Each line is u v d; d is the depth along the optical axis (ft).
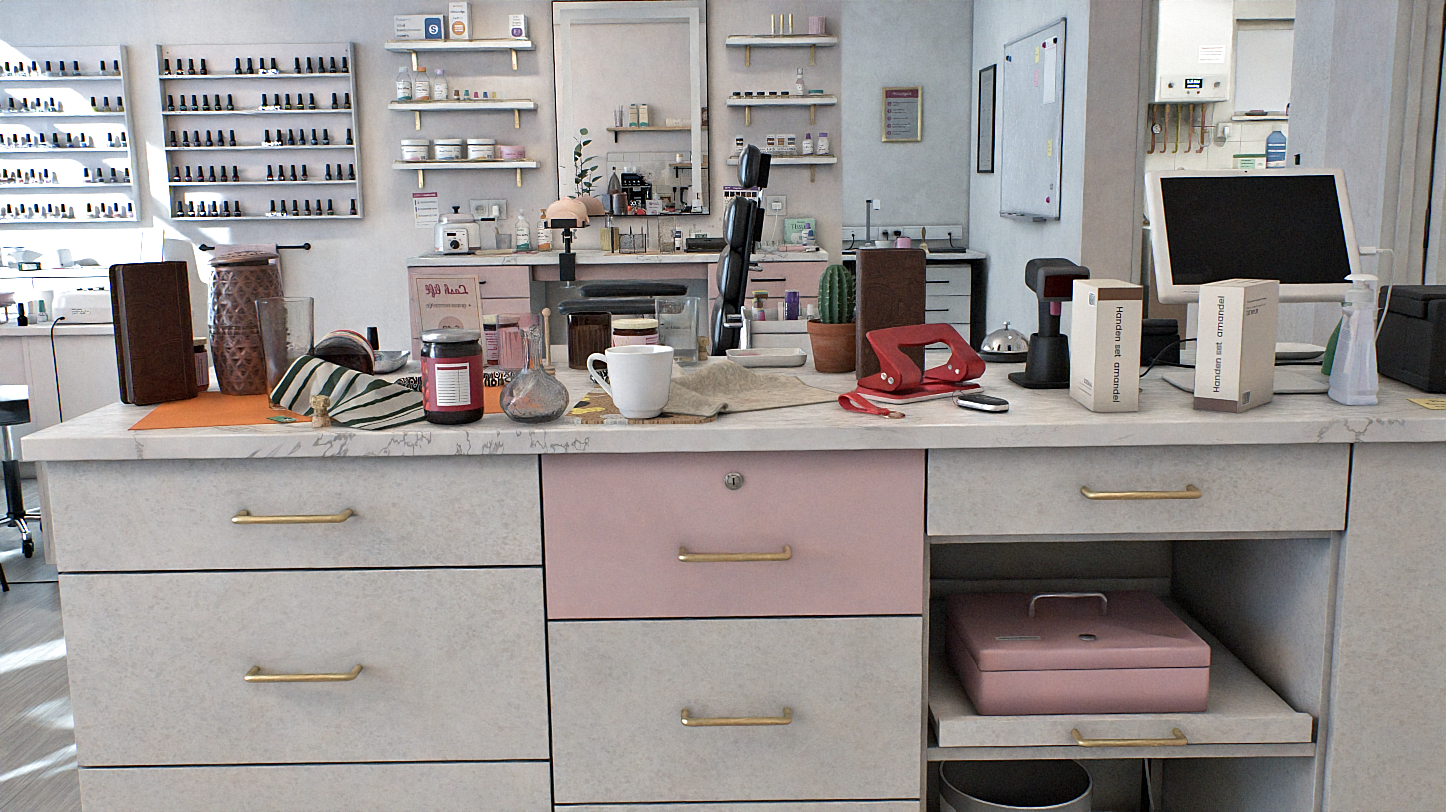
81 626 5.336
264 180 18.158
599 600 5.321
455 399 5.203
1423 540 5.282
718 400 5.621
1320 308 11.318
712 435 5.133
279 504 5.249
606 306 12.152
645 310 12.174
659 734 5.421
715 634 5.347
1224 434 5.136
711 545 5.282
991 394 5.812
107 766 5.467
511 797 5.468
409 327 18.531
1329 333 11.159
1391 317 6.041
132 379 5.763
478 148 17.712
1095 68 18.249
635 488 5.240
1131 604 6.093
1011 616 5.950
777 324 11.120
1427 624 5.344
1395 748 5.436
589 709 5.402
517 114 18.004
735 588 5.313
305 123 18.025
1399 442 5.213
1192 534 5.341
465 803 5.473
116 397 13.064
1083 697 5.565
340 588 5.310
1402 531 5.276
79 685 5.380
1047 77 20.211
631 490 5.242
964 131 26.588
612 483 5.237
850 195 26.806
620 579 5.306
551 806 5.480
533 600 5.321
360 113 18.019
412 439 5.134
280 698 5.391
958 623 5.970
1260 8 26.183
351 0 17.761
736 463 5.223
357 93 17.973
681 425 5.186
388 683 5.381
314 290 18.439
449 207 18.242
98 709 5.398
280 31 17.830
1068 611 6.007
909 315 6.225
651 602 5.323
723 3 17.774
